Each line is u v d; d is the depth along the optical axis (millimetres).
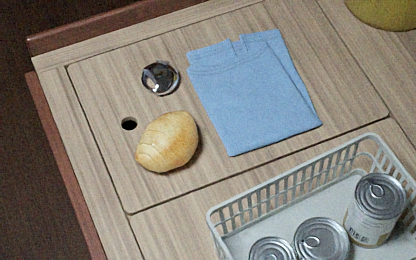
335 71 1317
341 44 1350
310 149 1230
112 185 1189
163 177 1198
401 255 1127
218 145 1232
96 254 1140
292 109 1257
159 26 1367
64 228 1754
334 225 1114
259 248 1046
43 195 1800
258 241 1051
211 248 1133
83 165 1208
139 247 1145
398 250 1131
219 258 1118
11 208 1780
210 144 1232
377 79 1308
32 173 1832
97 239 1154
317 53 1338
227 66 1309
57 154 1235
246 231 1145
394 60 1331
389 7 1303
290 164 1214
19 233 1746
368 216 1046
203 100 1270
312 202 1173
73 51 1334
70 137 1237
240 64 1308
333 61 1329
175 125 1167
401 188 1069
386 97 1288
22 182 1818
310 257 1086
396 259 1123
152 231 1147
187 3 1385
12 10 2114
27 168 1839
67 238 1740
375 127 1254
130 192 1183
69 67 1314
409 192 1189
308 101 1272
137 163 1211
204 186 1195
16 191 1805
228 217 1094
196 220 1158
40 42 1304
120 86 1294
